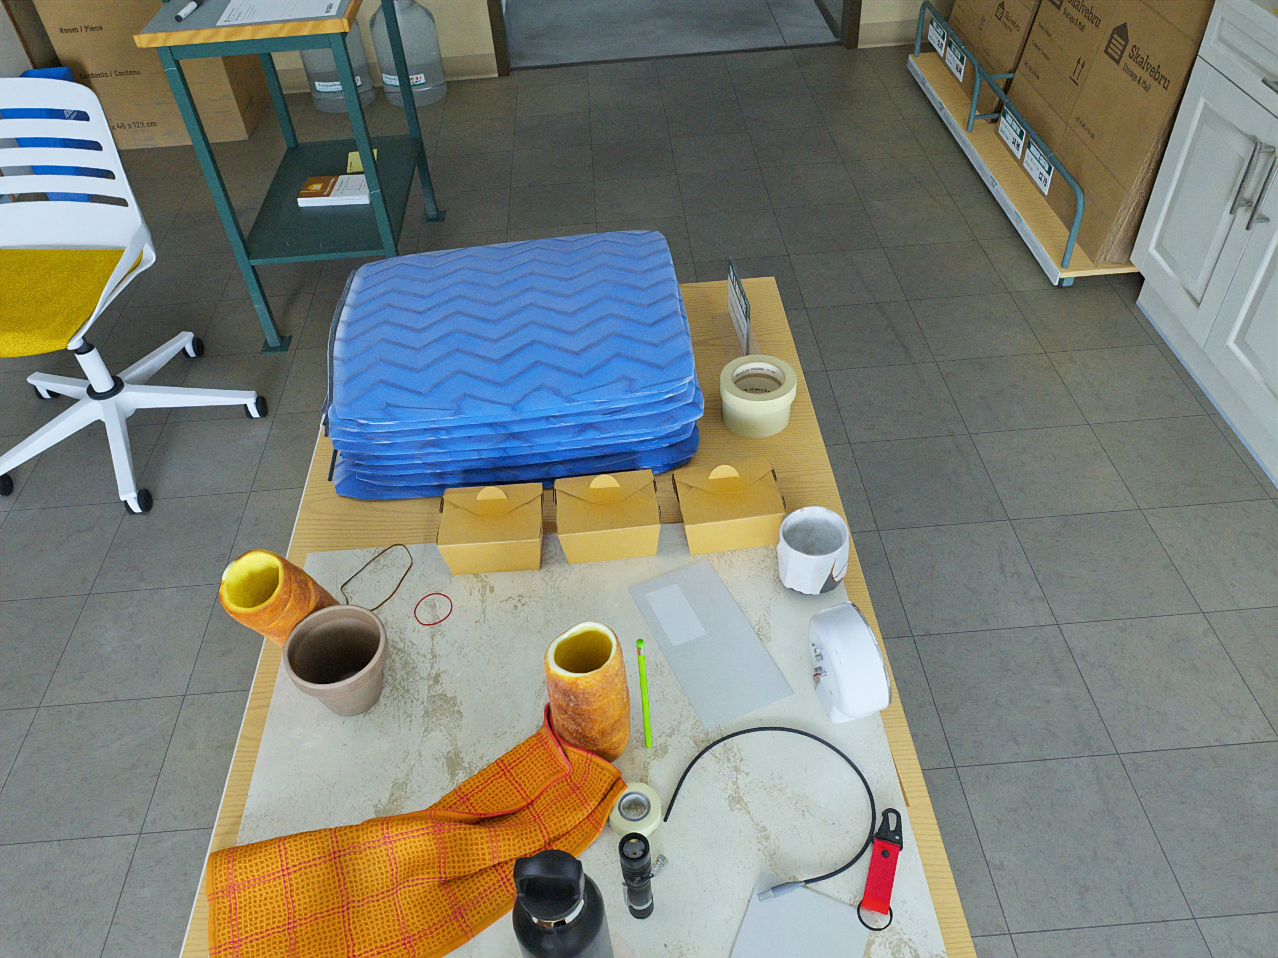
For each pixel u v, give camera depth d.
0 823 1.867
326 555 1.333
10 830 1.856
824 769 1.063
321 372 2.849
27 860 1.810
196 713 2.023
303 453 2.594
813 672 1.153
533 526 1.261
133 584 2.291
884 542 2.256
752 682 1.146
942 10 4.297
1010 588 2.139
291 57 4.274
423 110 4.150
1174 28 2.552
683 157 3.704
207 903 0.995
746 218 3.350
